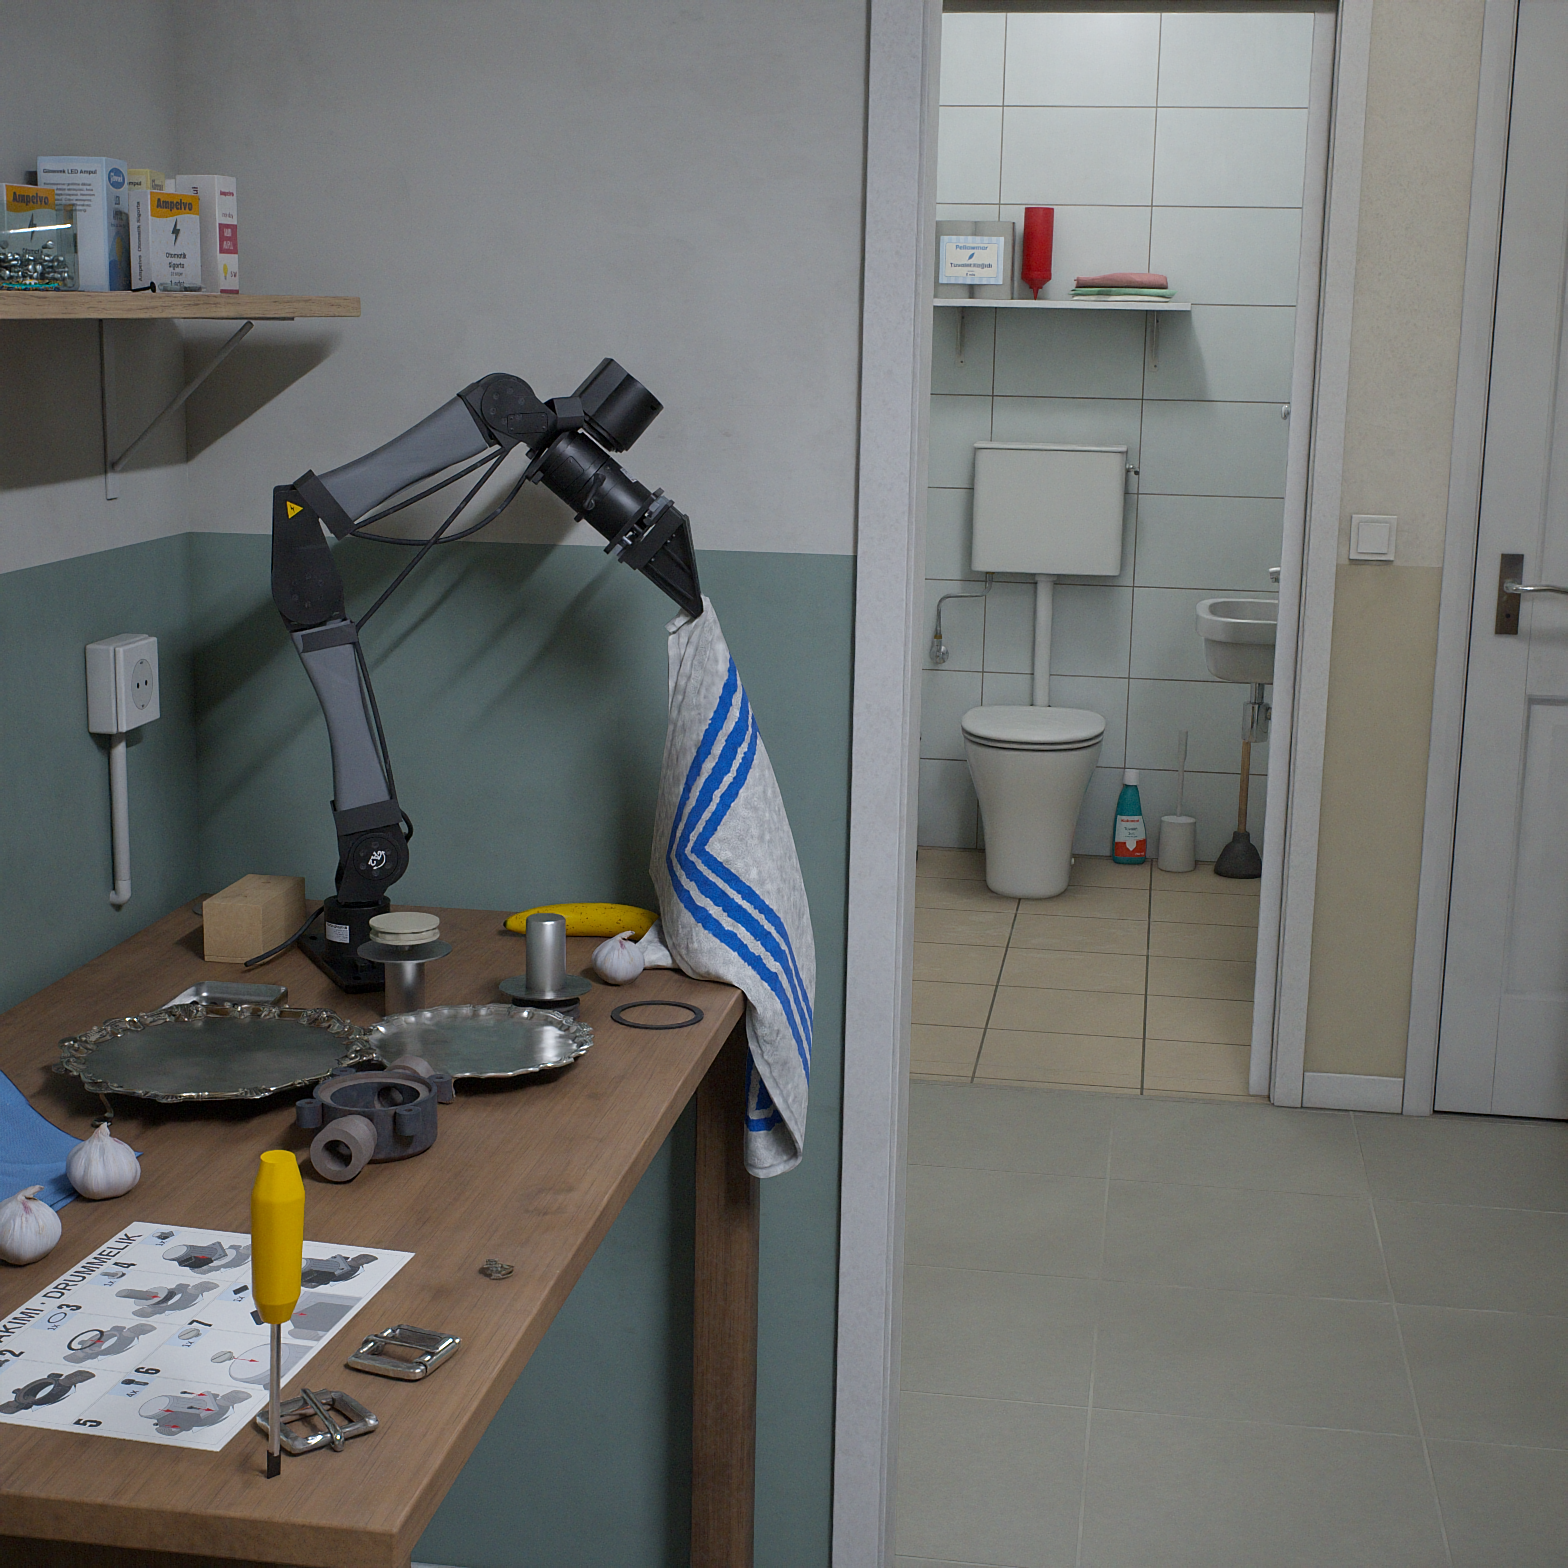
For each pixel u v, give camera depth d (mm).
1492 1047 4534
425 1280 1588
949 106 6356
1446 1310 3677
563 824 2553
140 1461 1335
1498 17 4164
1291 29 6181
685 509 2465
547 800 2551
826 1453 2647
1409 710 4434
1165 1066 4836
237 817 2612
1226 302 6340
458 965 2338
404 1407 1406
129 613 2418
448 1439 1368
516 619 2517
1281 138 6237
